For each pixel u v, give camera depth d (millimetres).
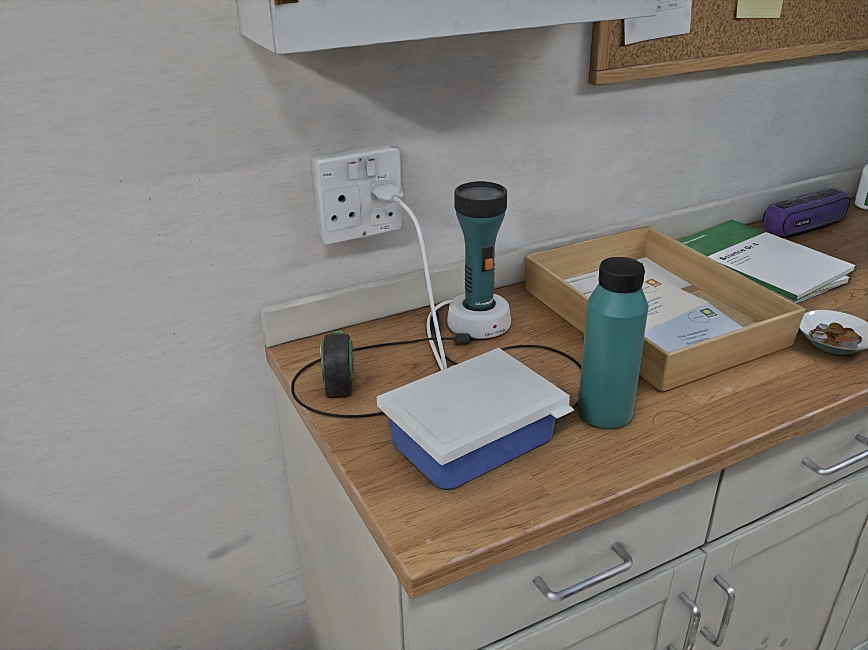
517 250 1231
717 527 1014
